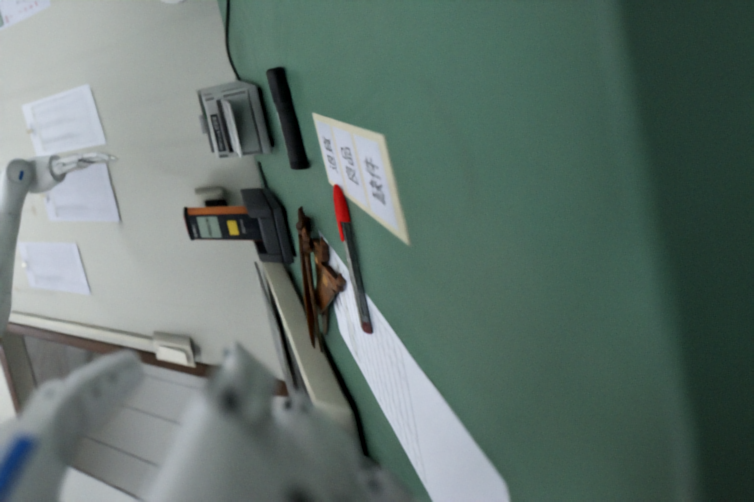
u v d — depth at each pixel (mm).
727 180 62
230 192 714
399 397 219
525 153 89
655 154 65
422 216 144
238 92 434
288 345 464
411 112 134
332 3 178
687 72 62
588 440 92
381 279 202
